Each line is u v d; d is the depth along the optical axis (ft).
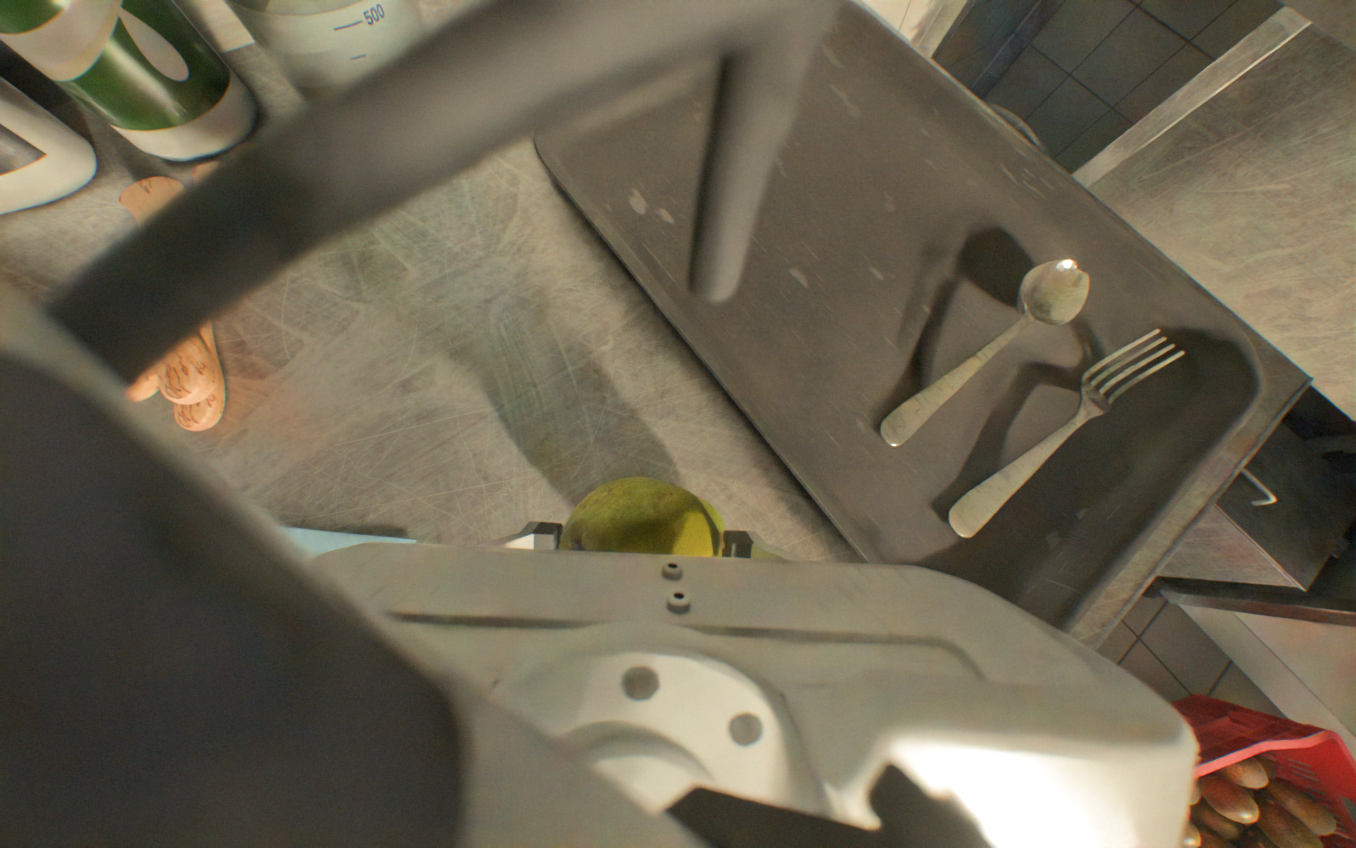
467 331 0.808
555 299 0.843
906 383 0.832
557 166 0.858
